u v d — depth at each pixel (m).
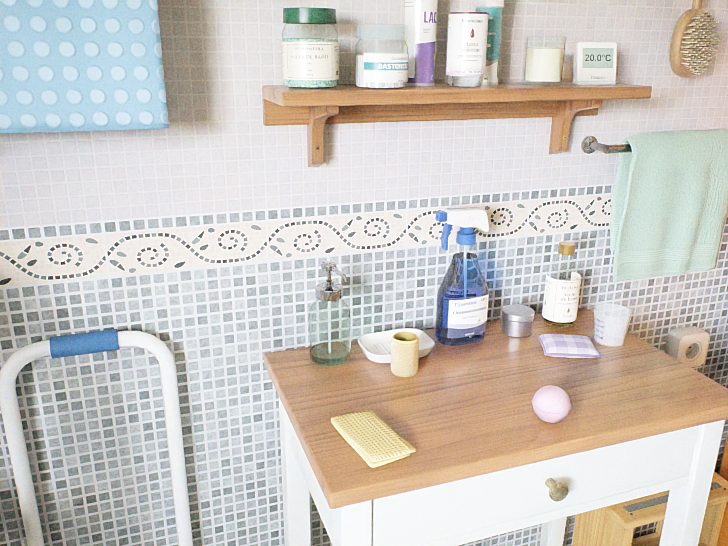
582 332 1.223
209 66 0.980
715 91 1.315
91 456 1.108
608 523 1.405
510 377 1.056
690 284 1.458
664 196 1.242
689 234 1.285
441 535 0.896
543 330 1.230
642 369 1.086
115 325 1.053
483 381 1.042
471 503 0.897
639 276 1.279
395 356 1.045
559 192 1.263
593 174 1.277
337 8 1.017
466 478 0.845
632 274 1.277
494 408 0.965
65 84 0.822
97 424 1.094
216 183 1.037
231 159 1.034
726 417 0.983
